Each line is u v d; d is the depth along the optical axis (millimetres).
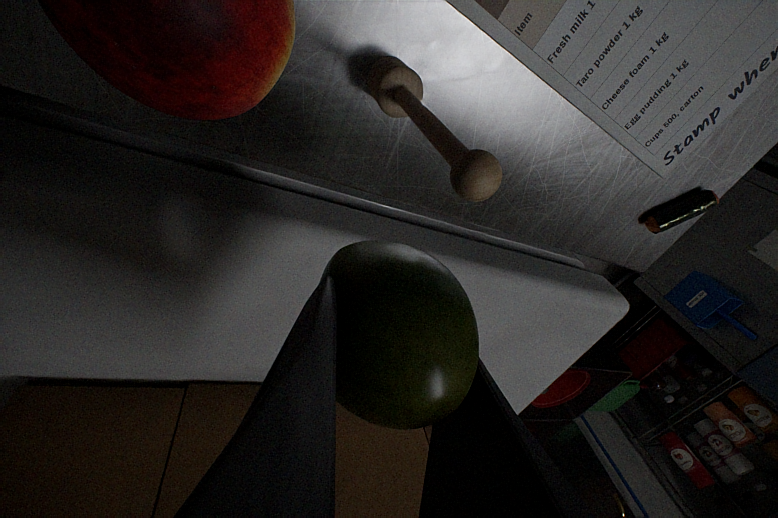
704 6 174
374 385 85
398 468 267
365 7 146
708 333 1327
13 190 160
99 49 88
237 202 203
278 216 210
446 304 92
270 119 165
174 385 263
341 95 165
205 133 162
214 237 196
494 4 154
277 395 56
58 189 165
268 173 247
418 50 160
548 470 87
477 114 185
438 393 85
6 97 196
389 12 149
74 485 193
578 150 213
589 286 330
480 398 105
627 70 186
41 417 212
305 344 70
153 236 188
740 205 1317
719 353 1286
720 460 1624
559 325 330
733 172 254
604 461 1587
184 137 162
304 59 153
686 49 186
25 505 180
